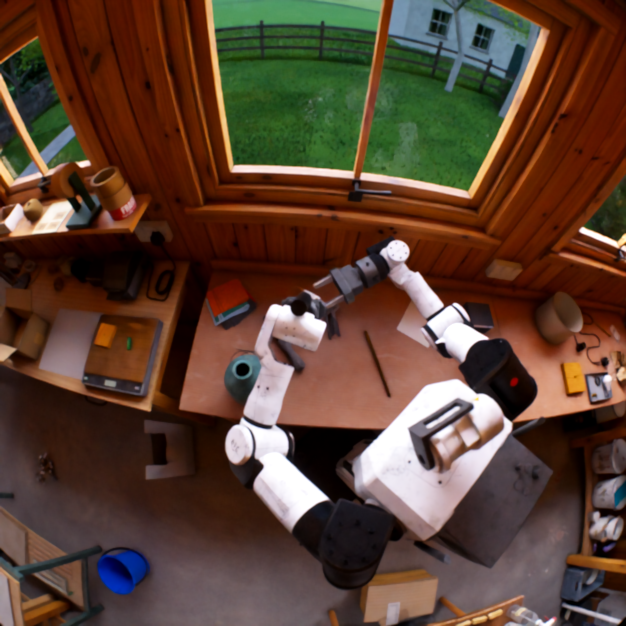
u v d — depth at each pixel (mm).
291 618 1033
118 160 690
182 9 350
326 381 965
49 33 265
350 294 788
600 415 1478
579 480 1381
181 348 1591
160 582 1073
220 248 1075
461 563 1196
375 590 1009
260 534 1325
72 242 1041
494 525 289
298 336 556
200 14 382
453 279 1135
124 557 1005
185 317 1679
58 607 645
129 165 712
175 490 1412
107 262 966
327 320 1064
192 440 1578
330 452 1449
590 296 1115
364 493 408
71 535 1102
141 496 1360
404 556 1259
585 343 1011
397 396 945
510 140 596
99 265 1033
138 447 1518
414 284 781
